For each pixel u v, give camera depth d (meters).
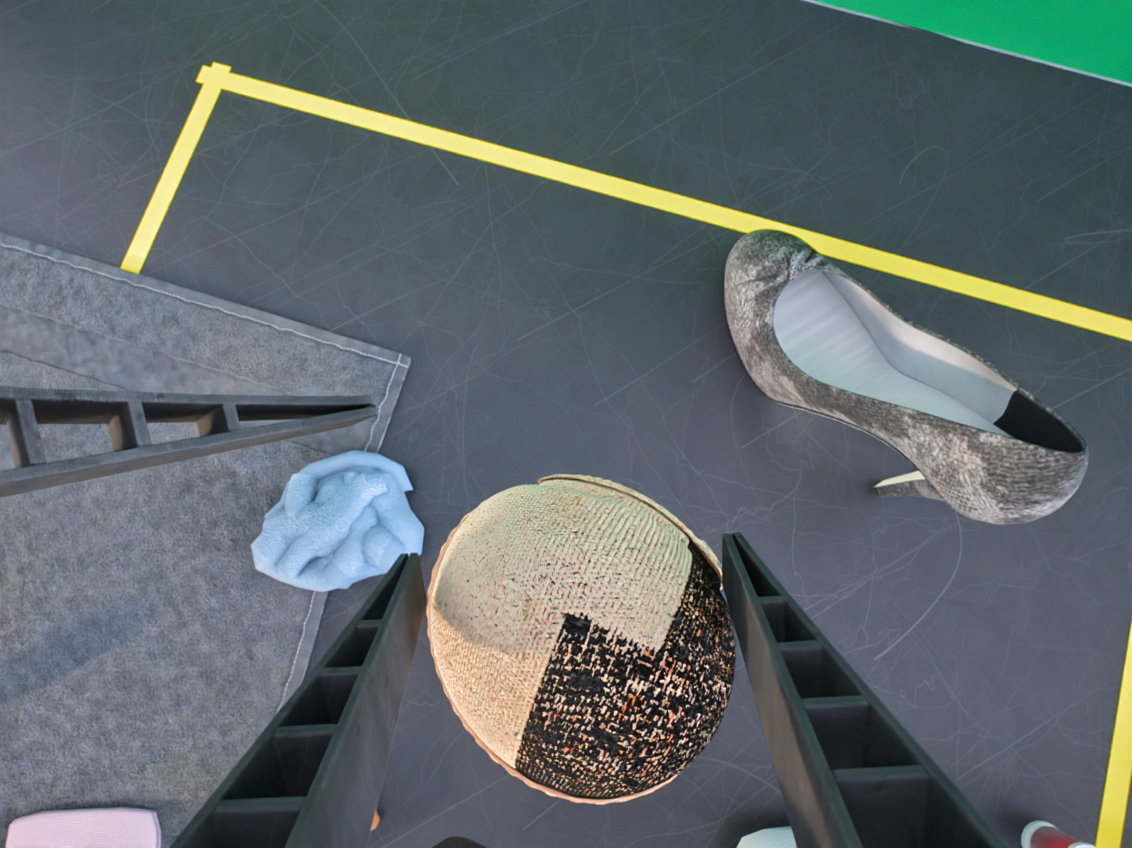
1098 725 0.481
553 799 0.473
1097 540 0.504
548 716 0.147
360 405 0.145
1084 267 0.544
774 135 0.567
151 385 0.525
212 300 0.537
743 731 0.481
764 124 0.569
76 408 0.116
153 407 0.122
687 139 0.566
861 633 0.493
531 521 0.158
